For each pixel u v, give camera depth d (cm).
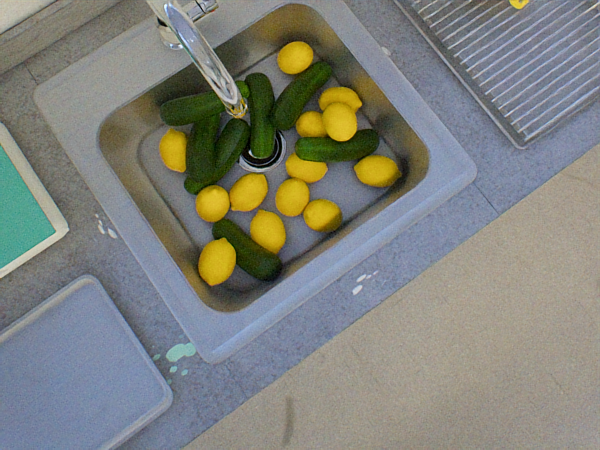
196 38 71.4
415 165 111.4
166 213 114.2
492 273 184.3
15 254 87.9
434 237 100.0
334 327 96.8
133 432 91.4
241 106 79.6
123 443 93.1
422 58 107.0
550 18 108.4
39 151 103.4
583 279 183.9
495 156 103.0
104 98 105.3
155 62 106.7
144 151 120.3
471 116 104.6
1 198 89.8
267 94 118.5
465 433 174.2
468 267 184.7
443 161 102.6
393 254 99.4
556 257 185.3
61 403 94.2
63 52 107.4
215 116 118.3
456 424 174.8
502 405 175.9
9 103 105.4
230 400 94.4
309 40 123.0
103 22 108.7
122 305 97.7
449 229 100.3
